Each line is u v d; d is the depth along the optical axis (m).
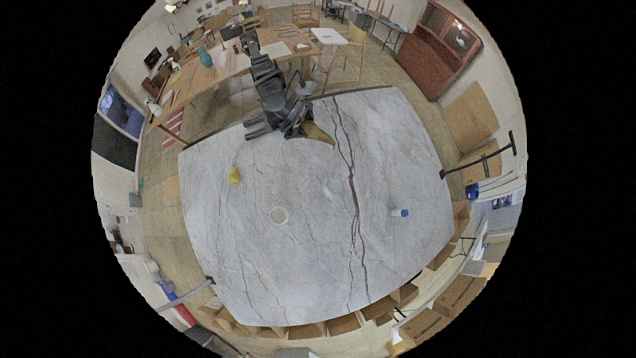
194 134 1.484
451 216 0.547
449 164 1.435
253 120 0.683
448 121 1.617
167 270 0.734
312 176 0.633
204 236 0.510
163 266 0.736
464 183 1.282
